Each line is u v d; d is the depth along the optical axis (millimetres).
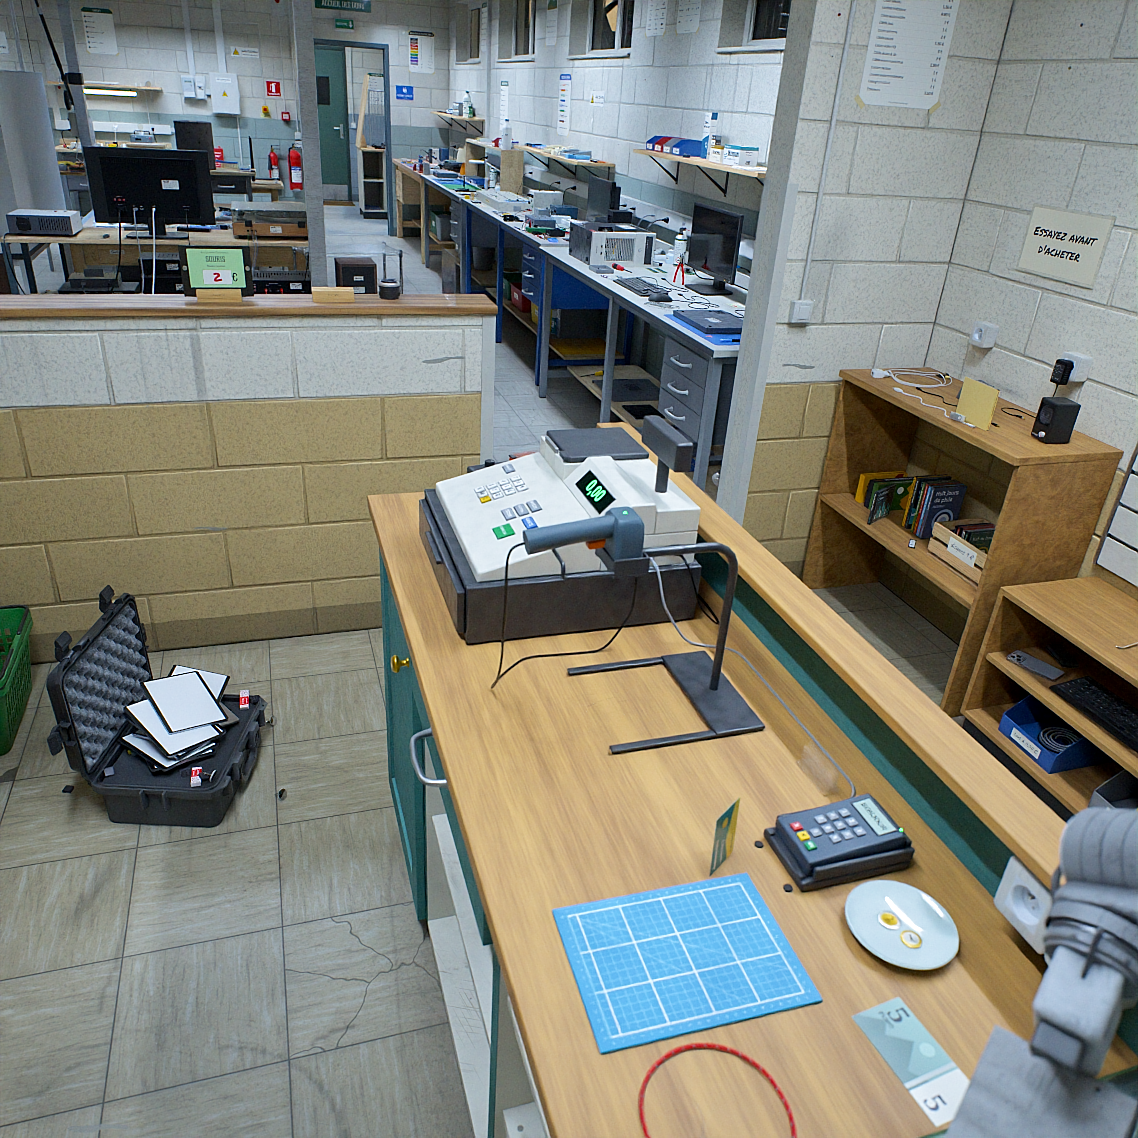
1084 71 2612
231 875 2169
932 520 3110
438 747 1272
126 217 4463
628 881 1053
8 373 2466
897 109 2878
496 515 1587
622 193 5992
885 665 1235
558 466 1675
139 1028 1808
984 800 1000
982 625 2764
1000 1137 589
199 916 2058
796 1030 895
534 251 5716
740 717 1332
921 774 1168
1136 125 2474
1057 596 2595
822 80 2763
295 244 4643
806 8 2701
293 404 2740
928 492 3077
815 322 3150
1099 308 2639
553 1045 865
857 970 962
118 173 4340
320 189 4397
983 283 3058
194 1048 1778
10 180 4790
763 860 1095
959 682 2857
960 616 3311
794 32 2771
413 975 1957
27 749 2519
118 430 2623
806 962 967
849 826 1090
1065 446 2603
